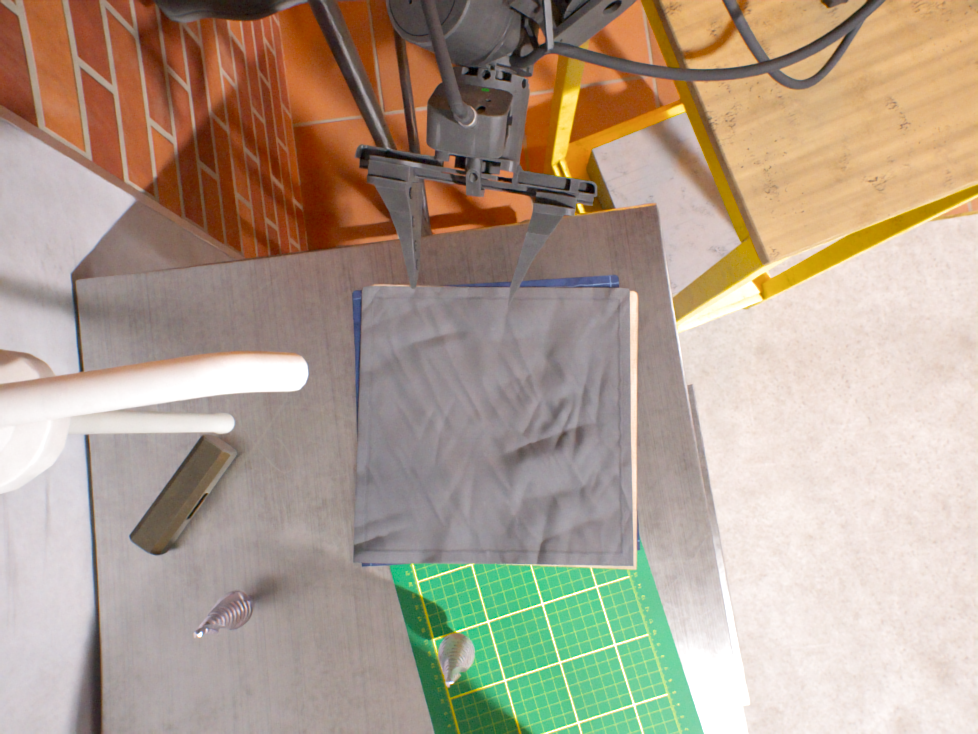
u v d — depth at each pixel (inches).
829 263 44.50
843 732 57.77
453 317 26.08
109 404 11.70
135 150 33.49
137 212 32.74
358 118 63.01
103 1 33.15
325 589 25.33
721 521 59.37
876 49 25.85
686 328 55.62
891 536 59.14
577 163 56.37
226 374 11.57
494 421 25.70
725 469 59.77
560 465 25.41
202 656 25.16
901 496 59.44
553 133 51.72
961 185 25.35
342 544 25.47
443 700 24.82
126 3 35.28
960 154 25.46
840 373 60.44
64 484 25.02
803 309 60.99
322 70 63.45
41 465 13.76
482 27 16.99
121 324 26.31
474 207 62.15
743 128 25.64
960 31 25.86
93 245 28.81
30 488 23.41
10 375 13.59
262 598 25.32
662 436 25.71
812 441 59.92
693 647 25.02
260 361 11.94
